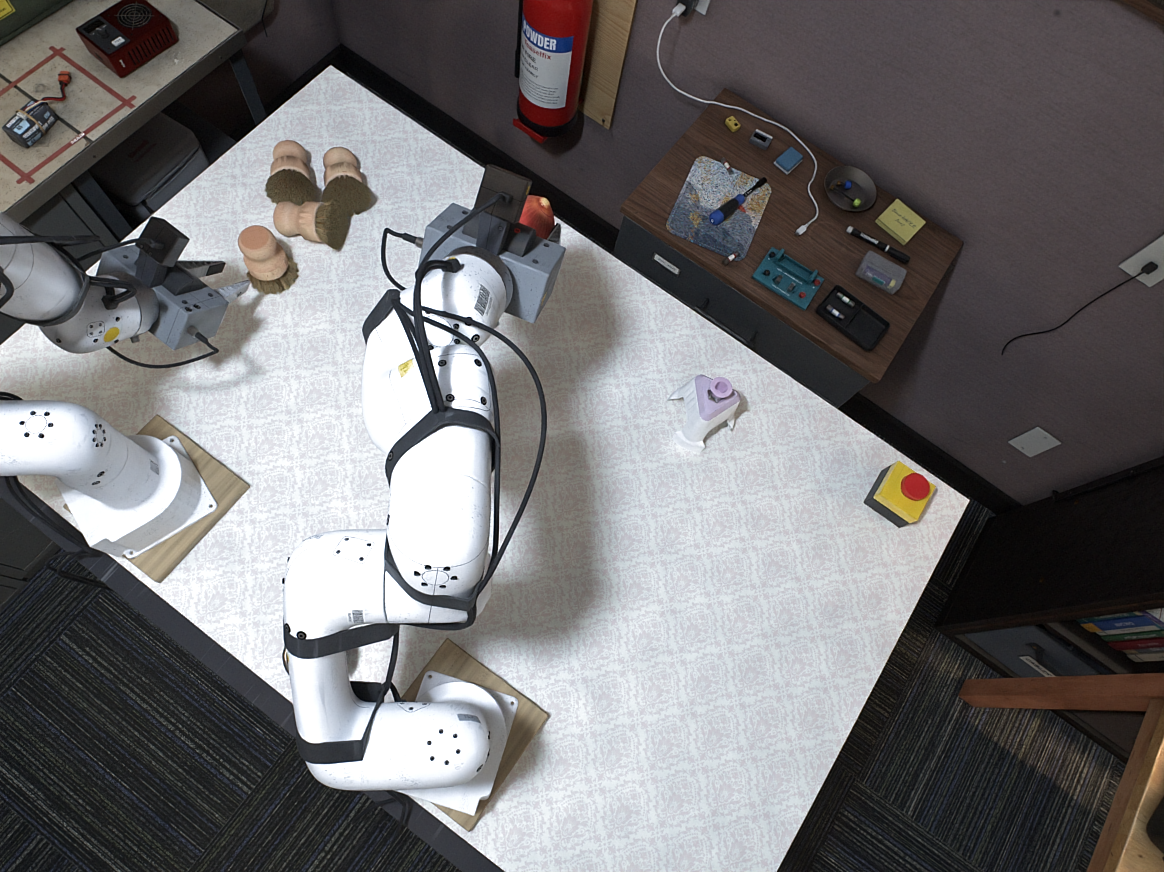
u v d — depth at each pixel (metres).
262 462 1.048
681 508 1.101
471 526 0.538
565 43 1.541
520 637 1.012
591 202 2.192
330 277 1.155
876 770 1.891
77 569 1.818
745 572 1.080
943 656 2.010
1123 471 1.682
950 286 1.631
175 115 1.734
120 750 1.701
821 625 1.068
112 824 1.650
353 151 1.237
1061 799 1.922
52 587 1.797
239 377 1.085
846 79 1.395
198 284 0.926
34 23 1.256
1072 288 1.450
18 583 1.756
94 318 0.799
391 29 2.114
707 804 0.971
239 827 1.680
